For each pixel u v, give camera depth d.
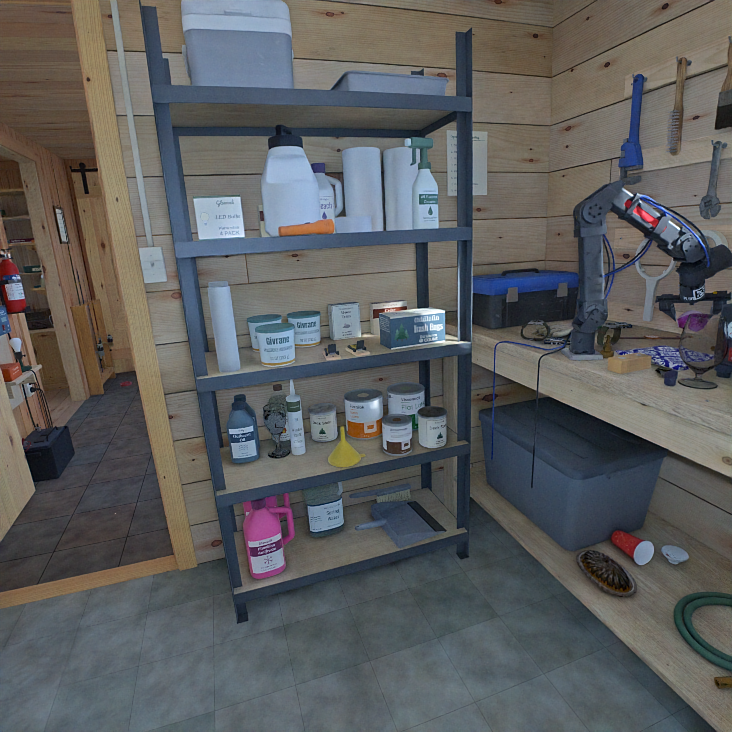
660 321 1.459
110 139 1.351
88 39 1.270
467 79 1.327
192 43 1.137
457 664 1.310
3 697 1.252
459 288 1.497
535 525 1.577
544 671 1.268
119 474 2.577
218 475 1.389
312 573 1.554
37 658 1.384
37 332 4.382
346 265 1.699
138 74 1.345
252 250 1.231
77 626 1.508
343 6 1.478
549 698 1.189
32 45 1.902
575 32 1.629
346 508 1.929
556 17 1.703
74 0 1.236
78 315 3.890
